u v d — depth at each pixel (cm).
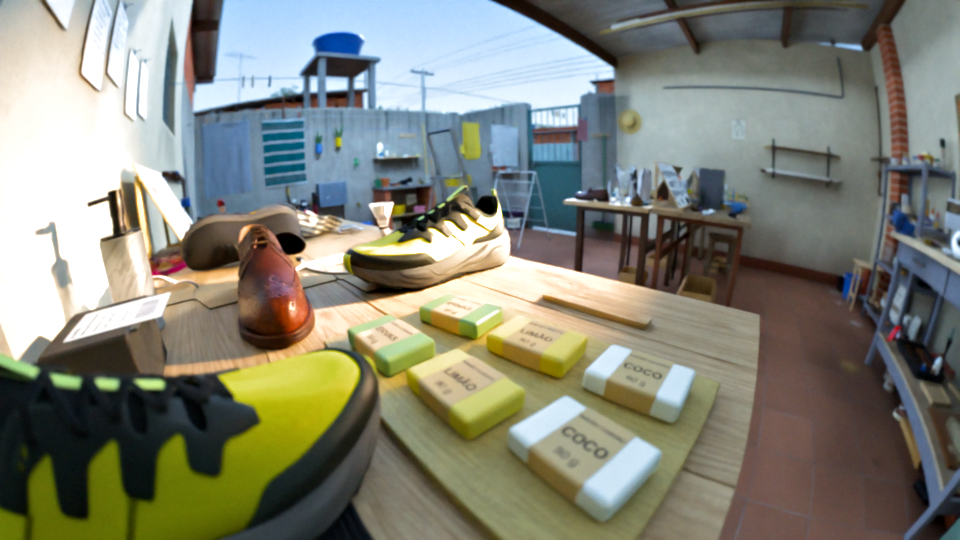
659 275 290.4
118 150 49.2
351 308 40.4
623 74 360.5
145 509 5.3
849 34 117.7
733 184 293.4
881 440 44.3
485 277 50.8
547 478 14.0
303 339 32.2
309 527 10.2
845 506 34.1
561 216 495.3
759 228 278.3
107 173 42.5
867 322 129.4
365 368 17.3
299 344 31.1
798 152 222.1
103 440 5.1
